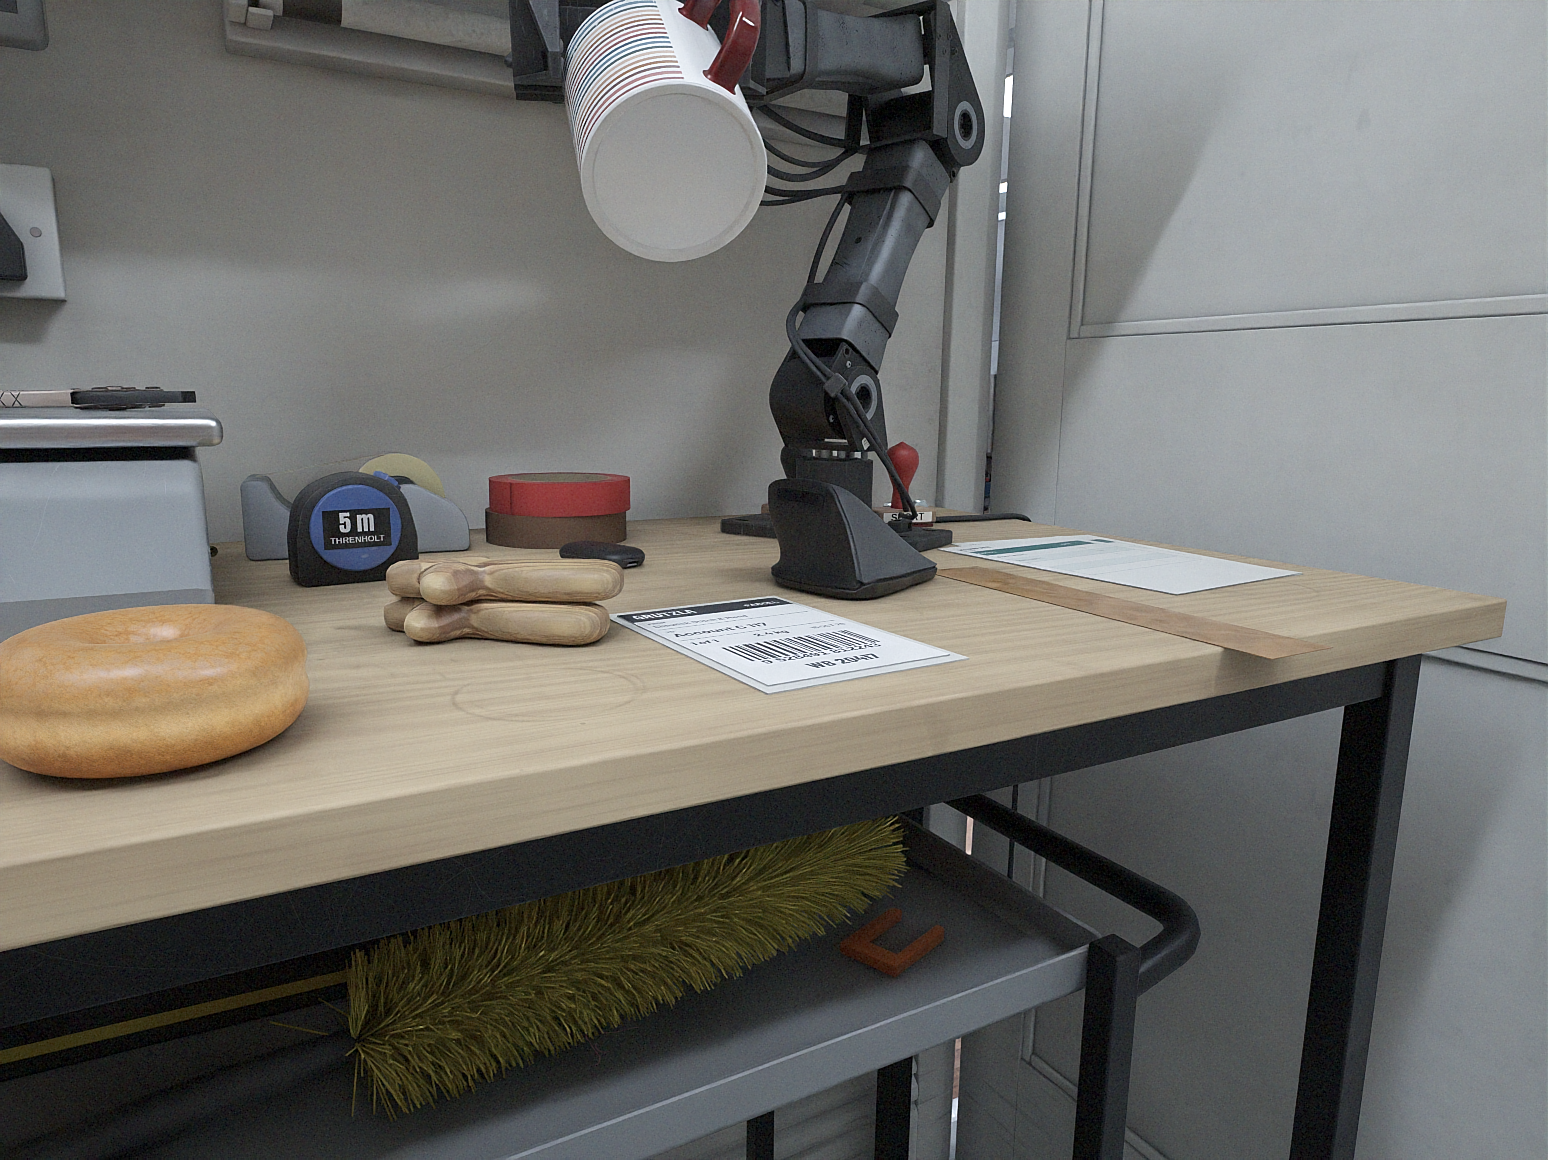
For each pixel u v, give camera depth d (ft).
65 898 0.856
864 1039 1.708
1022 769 1.578
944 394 3.678
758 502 3.391
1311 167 2.716
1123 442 3.302
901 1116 3.848
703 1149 3.678
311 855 0.952
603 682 1.364
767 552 2.503
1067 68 3.381
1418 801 2.603
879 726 1.273
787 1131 3.871
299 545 1.958
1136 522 3.281
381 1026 1.596
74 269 2.365
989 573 2.237
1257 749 2.995
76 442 1.442
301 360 2.634
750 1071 1.598
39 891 0.846
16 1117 1.587
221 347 2.539
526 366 2.929
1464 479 2.423
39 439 1.419
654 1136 1.524
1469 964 2.526
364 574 2.036
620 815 1.109
